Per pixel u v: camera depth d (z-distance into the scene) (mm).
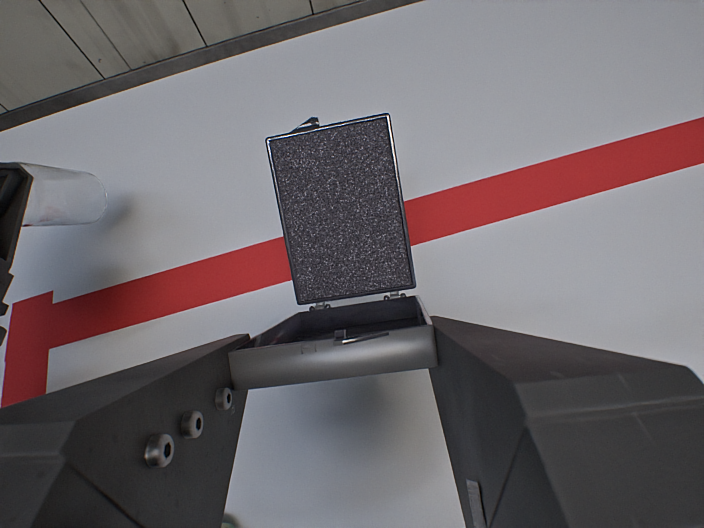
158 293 303
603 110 311
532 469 51
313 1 672
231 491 238
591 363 60
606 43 339
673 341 235
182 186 343
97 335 296
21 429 56
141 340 289
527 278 265
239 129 361
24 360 296
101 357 288
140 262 317
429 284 273
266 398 258
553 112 317
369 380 253
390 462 232
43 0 575
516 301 260
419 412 241
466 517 95
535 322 252
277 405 255
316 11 689
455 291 269
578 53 339
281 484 236
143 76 722
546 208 284
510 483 61
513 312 257
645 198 275
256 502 234
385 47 377
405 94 348
